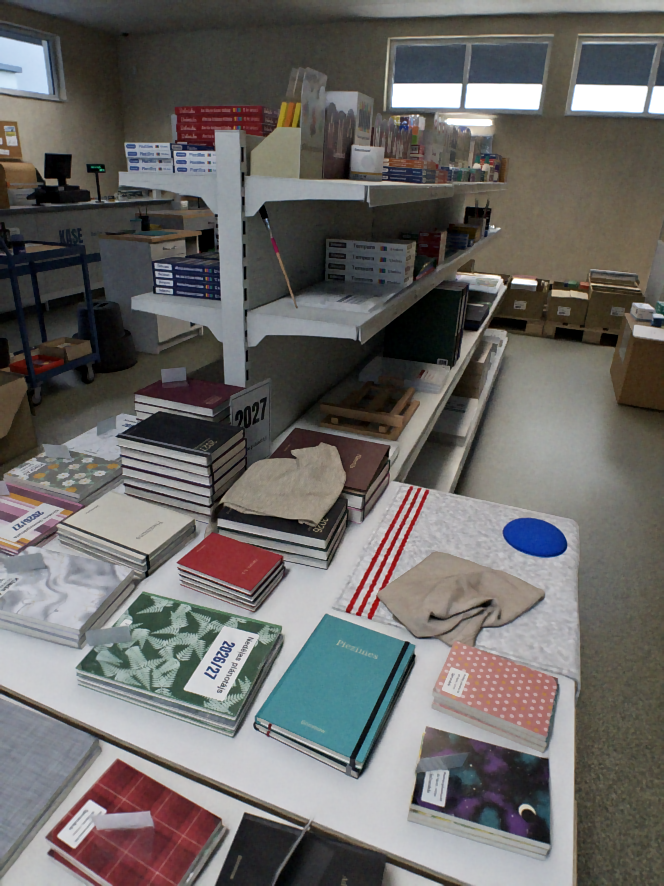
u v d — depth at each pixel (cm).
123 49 781.8
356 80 692.9
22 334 292.2
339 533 109.5
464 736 73.0
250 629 84.6
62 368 321.2
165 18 677.4
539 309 486.6
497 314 501.0
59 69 710.8
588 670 157.6
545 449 287.4
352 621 91.5
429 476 227.1
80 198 547.2
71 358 328.4
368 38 669.6
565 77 615.2
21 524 107.5
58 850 56.5
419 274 185.5
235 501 109.6
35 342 424.3
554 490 249.7
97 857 55.5
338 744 68.1
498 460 274.3
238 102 754.9
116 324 367.6
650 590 189.8
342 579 100.9
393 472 149.4
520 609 93.0
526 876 57.8
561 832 62.0
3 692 77.4
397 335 231.0
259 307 140.2
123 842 57.0
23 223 470.0
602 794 124.7
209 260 152.1
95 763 67.8
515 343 470.1
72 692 76.8
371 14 633.5
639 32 575.6
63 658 82.1
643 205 636.4
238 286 131.6
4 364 317.7
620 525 225.8
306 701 73.6
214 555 98.0
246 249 129.7
